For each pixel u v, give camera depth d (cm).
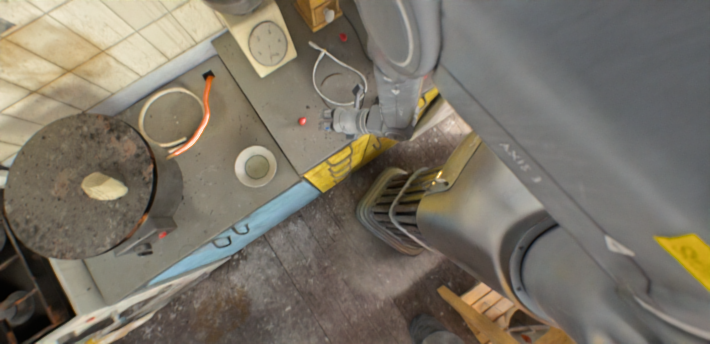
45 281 61.0
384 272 143.7
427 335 114.7
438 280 142.7
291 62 69.0
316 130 66.4
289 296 142.3
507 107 10.6
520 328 105.3
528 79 8.9
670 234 7.7
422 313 140.5
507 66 9.3
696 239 7.3
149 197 52.7
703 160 6.9
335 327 139.9
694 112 7.1
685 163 7.1
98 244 51.4
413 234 80.8
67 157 53.9
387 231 122.5
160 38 61.6
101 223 52.0
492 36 9.3
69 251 51.3
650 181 7.5
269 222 117.9
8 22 40.9
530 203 24.6
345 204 148.9
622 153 7.8
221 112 72.6
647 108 7.4
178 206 66.1
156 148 63.1
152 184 53.1
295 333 139.8
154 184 53.6
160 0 54.7
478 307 119.9
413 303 141.3
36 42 48.5
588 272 17.7
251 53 59.8
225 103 72.9
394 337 139.0
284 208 108.3
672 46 7.4
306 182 88.2
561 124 8.7
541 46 8.5
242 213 68.7
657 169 7.4
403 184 95.3
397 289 142.3
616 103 7.7
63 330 60.6
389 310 140.8
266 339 139.4
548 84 8.5
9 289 62.2
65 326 60.4
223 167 70.4
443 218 34.0
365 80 67.8
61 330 60.3
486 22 9.3
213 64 74.6
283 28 60.0
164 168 60.8
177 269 85.5
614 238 10.0
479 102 12.2
